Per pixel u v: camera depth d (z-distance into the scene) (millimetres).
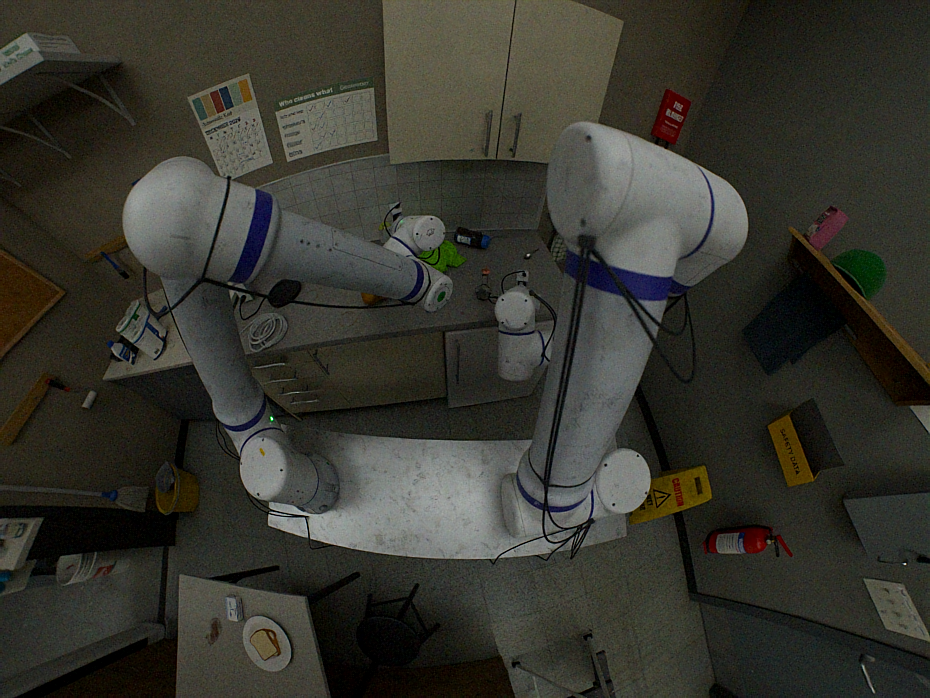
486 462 792
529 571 1242
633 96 743
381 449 785
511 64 492
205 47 273
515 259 1256
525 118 666
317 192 965
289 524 603
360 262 415
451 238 1314
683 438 1404
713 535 905
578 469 384
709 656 700
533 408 1824
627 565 1227
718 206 182
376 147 883
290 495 482
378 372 1283
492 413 1787
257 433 510
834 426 433
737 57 415
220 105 444
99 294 626
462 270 1186
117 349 609
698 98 675
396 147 689
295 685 335
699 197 178
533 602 1122
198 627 346
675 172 170
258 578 950
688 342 1346
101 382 633
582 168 193
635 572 1190
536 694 720
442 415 1755
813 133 322
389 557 1233
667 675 686
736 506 883
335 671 673
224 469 1305
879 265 233
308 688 340
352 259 397
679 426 1447
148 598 576
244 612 442
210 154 573
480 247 1287
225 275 223
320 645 794
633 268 222
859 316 340
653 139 940
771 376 764
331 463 739
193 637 318
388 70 455
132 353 709
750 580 638
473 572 1230
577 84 549
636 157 164
